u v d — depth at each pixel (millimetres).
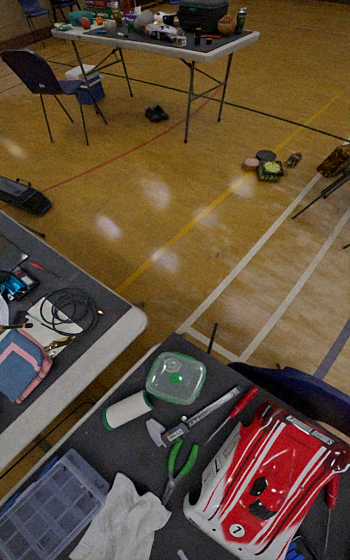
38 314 443
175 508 298
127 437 344
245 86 2166
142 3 3880
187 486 310
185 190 1504
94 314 439
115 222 1411
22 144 1876
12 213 1503
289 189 1476
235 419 348
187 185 1524
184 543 279
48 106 2170
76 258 1312
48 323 425
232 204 1433
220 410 355
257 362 1021
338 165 1376
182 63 2507
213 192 1486
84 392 997
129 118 1960
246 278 1208
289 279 1193
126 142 1787
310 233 1314
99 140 1823
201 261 1264
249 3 3808
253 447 293
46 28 3195
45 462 330
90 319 435
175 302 1170
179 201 1462
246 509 260
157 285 1215
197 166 1609
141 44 1120
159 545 280
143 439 341
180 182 1541
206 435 340
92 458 332
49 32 3264
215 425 346
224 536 259
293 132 1766
